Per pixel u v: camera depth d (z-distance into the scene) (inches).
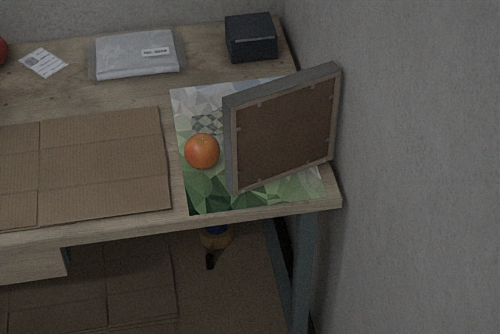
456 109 38.45
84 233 59.90
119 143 66.77
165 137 67.68
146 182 63.36
